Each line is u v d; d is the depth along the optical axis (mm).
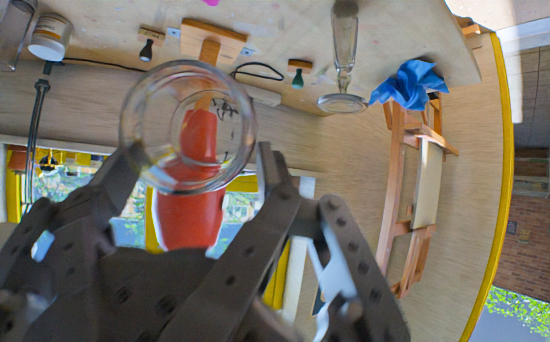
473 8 636
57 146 399
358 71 449
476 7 620
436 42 272
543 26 458
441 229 1016
